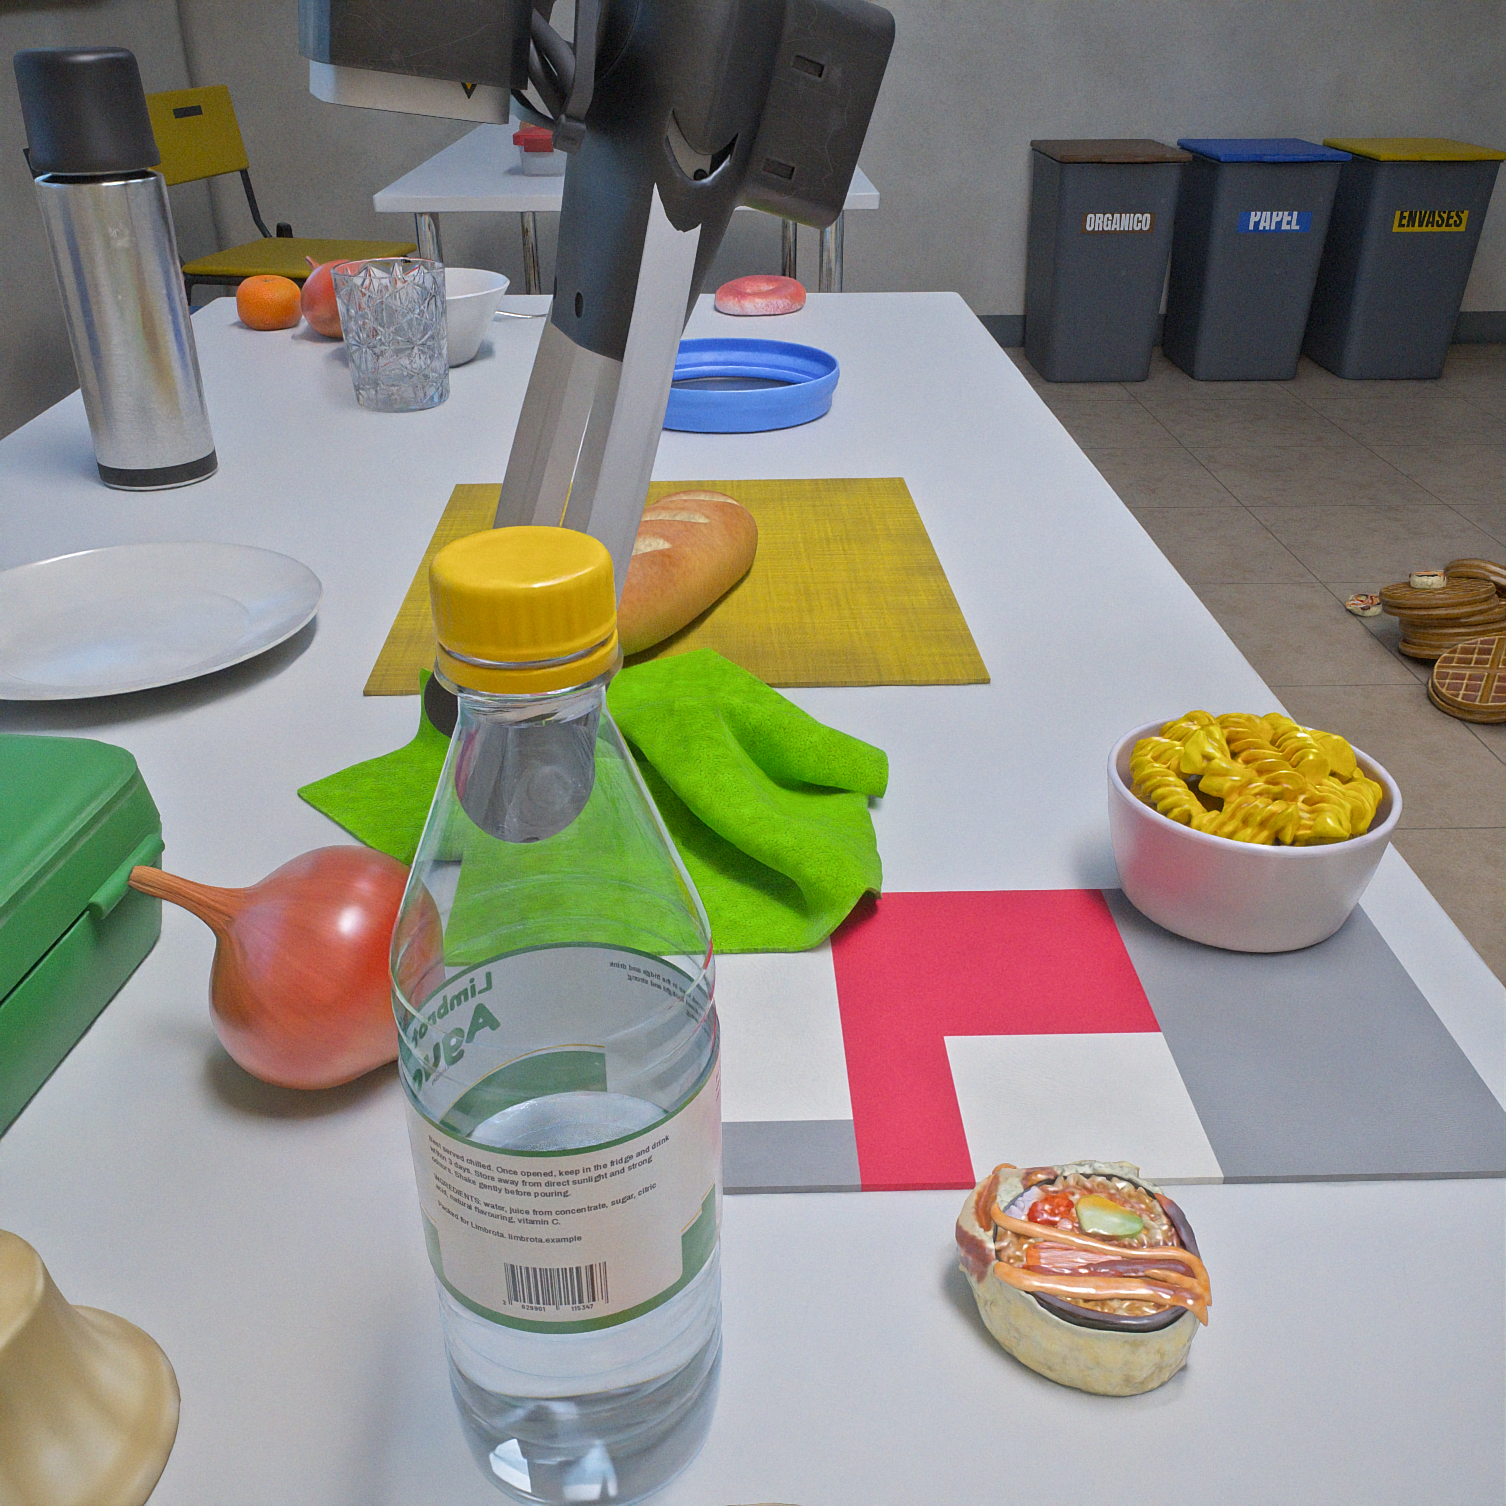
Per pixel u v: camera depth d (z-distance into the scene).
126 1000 0.480
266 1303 0.370
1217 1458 0.331
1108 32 4.088
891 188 4.273
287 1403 0.344
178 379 0.936
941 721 0.658
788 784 0.593
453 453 1.030
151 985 0.487
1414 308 4.032
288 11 4.009
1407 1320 0.365
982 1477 0.327
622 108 0.336
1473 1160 0.410
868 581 0.802
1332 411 3.837
